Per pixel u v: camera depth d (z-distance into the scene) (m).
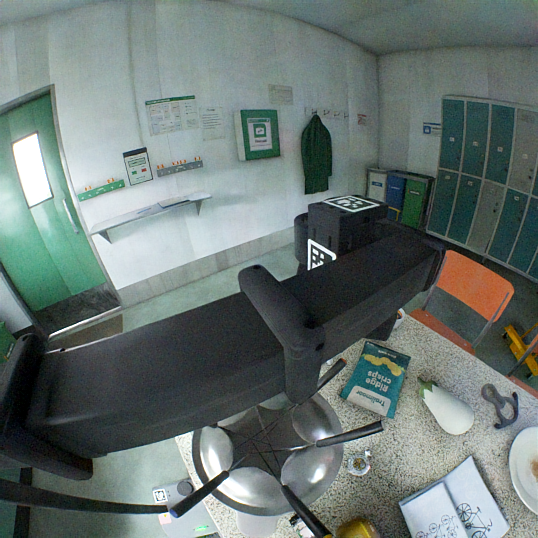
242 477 0.158
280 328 0.060
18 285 1.112
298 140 2.139
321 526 0.081
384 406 0.347
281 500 0.139
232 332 0.066
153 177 1.534
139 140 1.346
